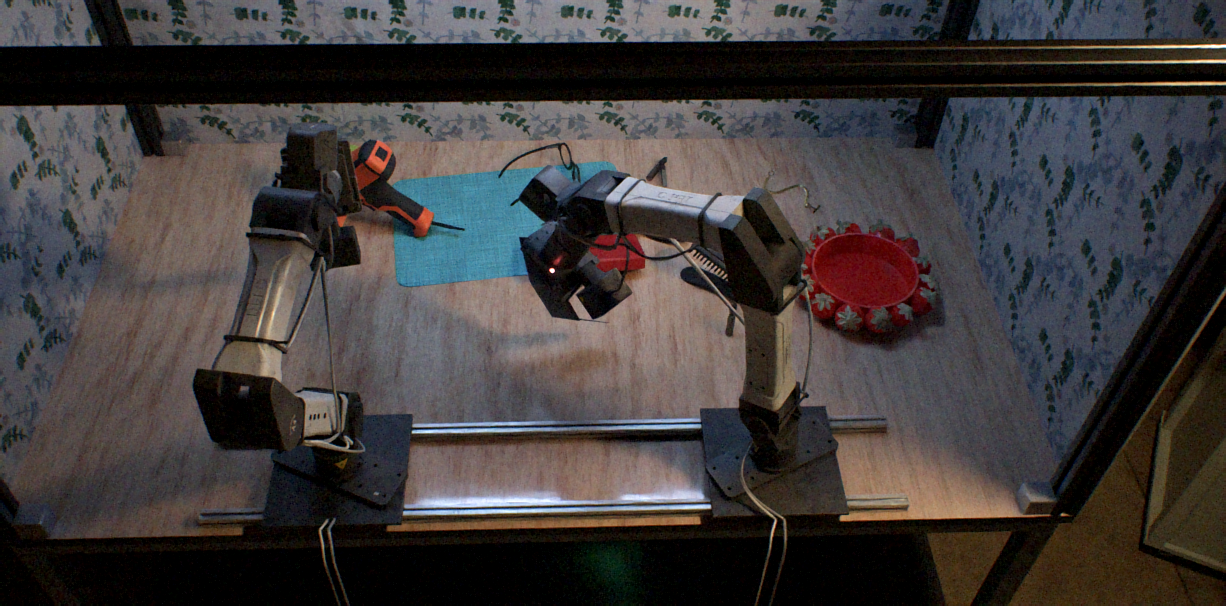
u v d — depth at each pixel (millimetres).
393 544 1594
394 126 2123
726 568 2154
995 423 1697
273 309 1214
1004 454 1656
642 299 1867
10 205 1593
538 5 1934
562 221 1504
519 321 1828
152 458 1625
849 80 1001
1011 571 1726
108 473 1606
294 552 2162
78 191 1818
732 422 1657
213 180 2063
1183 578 2412
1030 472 1634
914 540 2205
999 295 1852
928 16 1981
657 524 1561
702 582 2132
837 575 2147
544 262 1568
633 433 1661
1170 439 2586
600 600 2102
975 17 1938
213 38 1960
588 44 992
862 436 1675
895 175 2106
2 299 1566
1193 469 2234
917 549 2191
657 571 2147
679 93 994
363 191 1875
